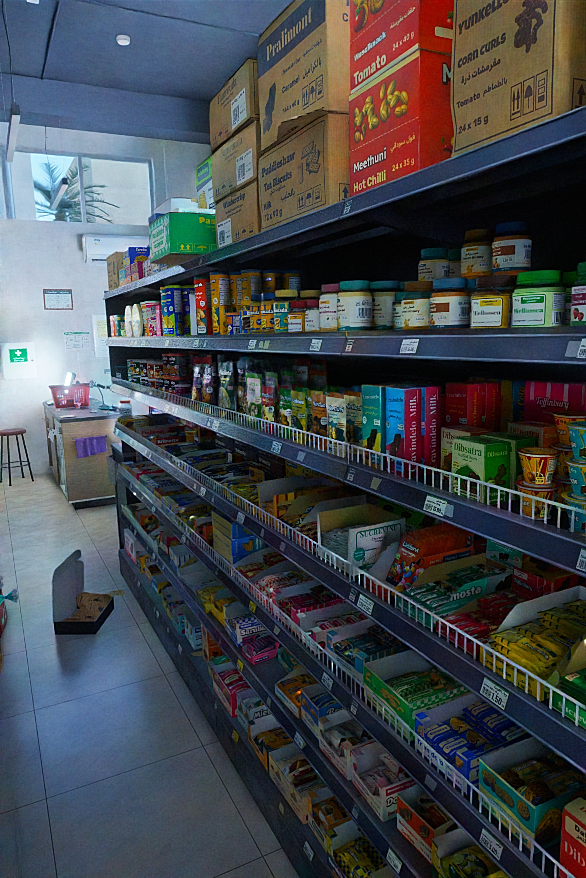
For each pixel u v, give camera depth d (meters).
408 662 1.563
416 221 1.412
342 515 1.688
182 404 2.689
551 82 0.862
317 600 2.013
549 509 0.988
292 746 2.069
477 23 0.970
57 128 7.135
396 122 1.167
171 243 2.154
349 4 1.272
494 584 1.318
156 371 3.132
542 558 0.919
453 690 1.384
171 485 3.394
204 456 2.783
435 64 1.110
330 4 1.366
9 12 4.581
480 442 1.076
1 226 7.018
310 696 1.901
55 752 2.479
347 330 1.409
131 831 2.072
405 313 1.201
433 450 1.300
